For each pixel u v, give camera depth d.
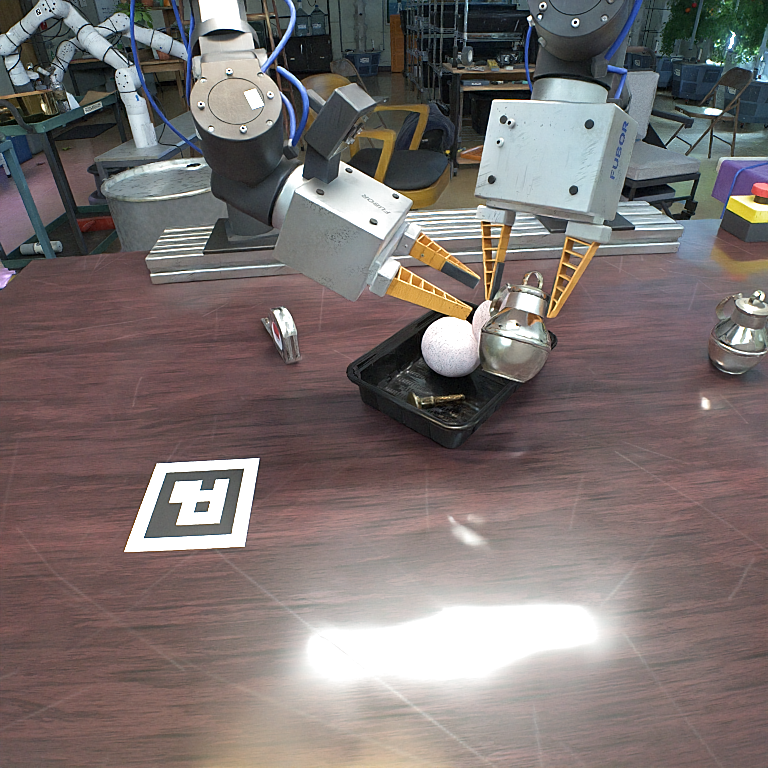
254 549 0.373
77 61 6.455
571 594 0.337
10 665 0.305
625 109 0.644
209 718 0.282
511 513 0.392
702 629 0.313
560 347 0.568
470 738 0.271
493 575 0.351
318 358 0.564
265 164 0.350
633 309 0.630
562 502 0.398
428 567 0.357
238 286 0.708
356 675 0.300
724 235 0.814
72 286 0.729
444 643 0.314
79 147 5.557
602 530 0.376
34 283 0.743
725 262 0.733
